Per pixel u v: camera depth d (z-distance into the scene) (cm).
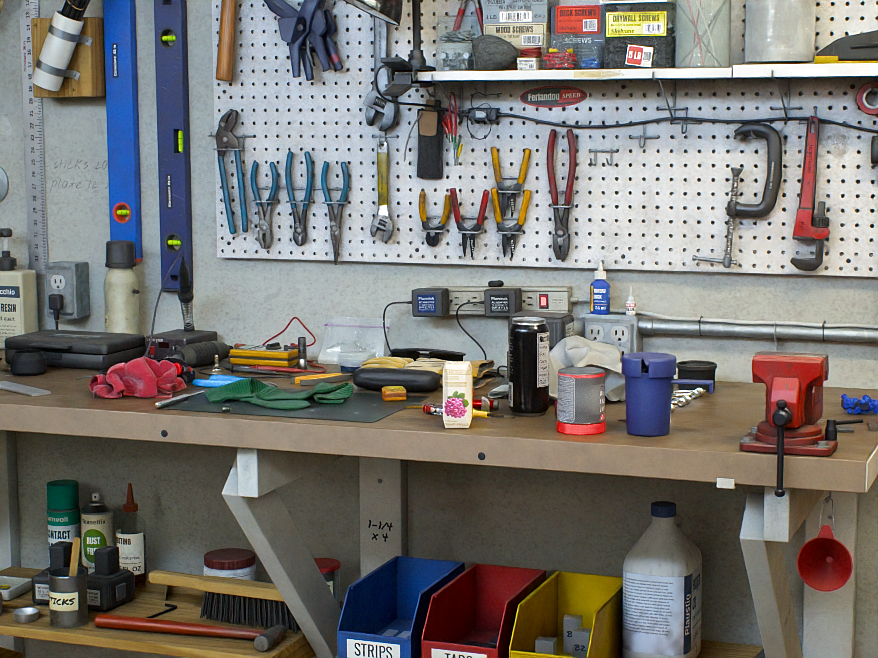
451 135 320.2
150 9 347.5
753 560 261.0
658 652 300.1
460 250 327.4
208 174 347.3
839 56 286.3
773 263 306.5
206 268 350.1
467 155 324.6
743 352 312.8
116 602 339.5
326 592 320.8
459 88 323.1
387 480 337.2
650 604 299.5
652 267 314.5
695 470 253.8
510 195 321.1
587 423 264.5
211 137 346.1
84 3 342.0
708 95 307.0
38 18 349.2
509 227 322.0
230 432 280.9
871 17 295.4
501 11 309.8
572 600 317.2
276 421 277.8
